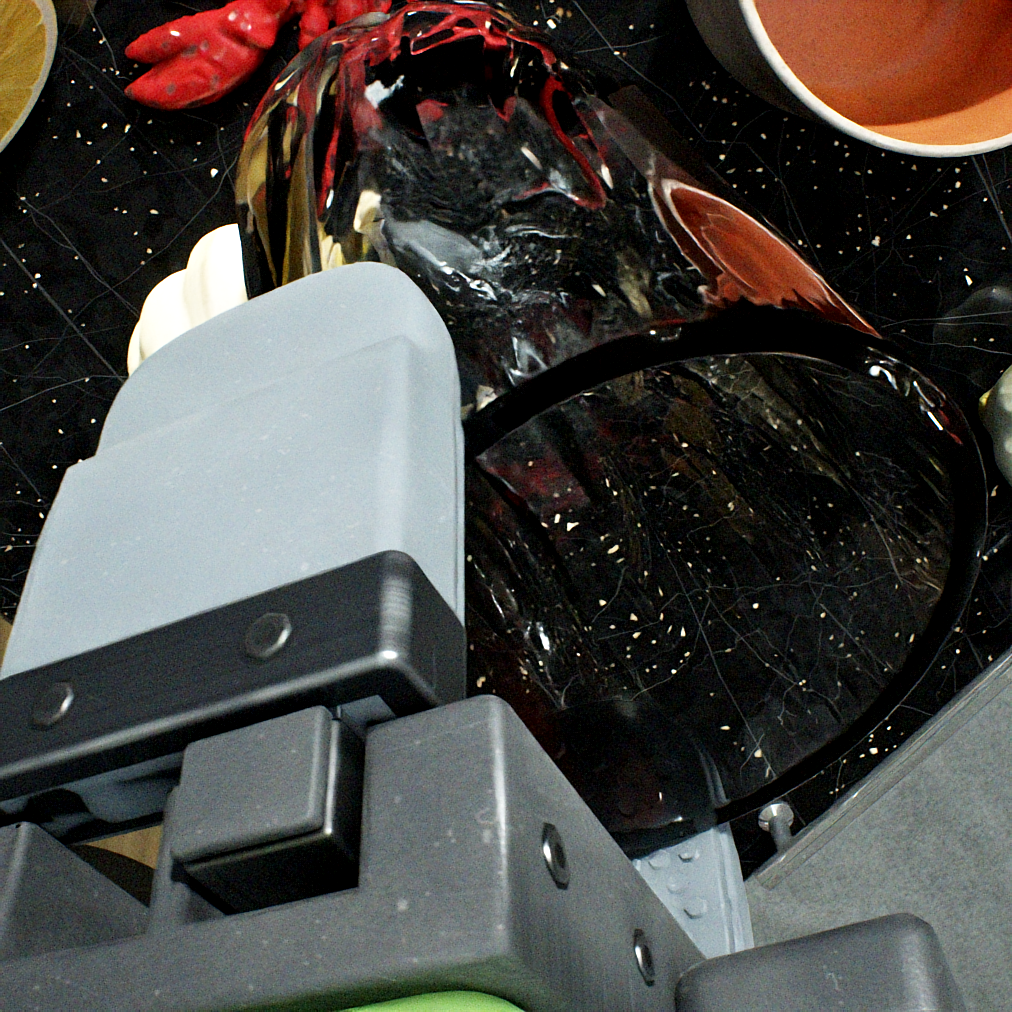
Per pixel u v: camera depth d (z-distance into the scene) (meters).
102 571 0.112
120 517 0.116
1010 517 0.345
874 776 0.349
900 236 0.317
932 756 1.539
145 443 0.124
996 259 0.319
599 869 0.096
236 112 0.308
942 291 0.322
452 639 0.098
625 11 0.298
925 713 0.369
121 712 0.096
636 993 0.094
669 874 0.170
